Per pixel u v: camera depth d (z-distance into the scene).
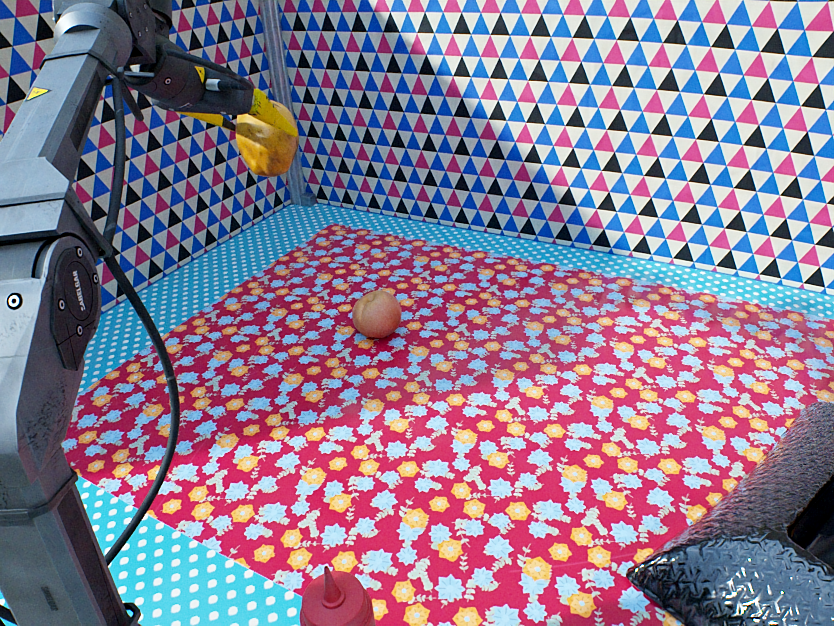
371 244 1.285
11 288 0.281
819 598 0.488
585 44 1.024
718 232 1.074
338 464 0.753
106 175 1.037
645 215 1.123
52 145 0.336
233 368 0.933
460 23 1.109
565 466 0.733
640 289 1.074
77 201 0.322
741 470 0.712
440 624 0.573
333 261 1.226
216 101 0.594
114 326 1.056
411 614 0.583
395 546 0.649
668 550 0.576
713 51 0.934
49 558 0.299
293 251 1.273
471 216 1.304
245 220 1.372
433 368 0.908
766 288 1.059
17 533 0.291
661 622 0.560
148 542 0.668
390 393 0.863
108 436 0.816
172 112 1.130
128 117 1.048
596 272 1.133
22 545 0.294
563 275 1.130
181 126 1.157
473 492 0.706
